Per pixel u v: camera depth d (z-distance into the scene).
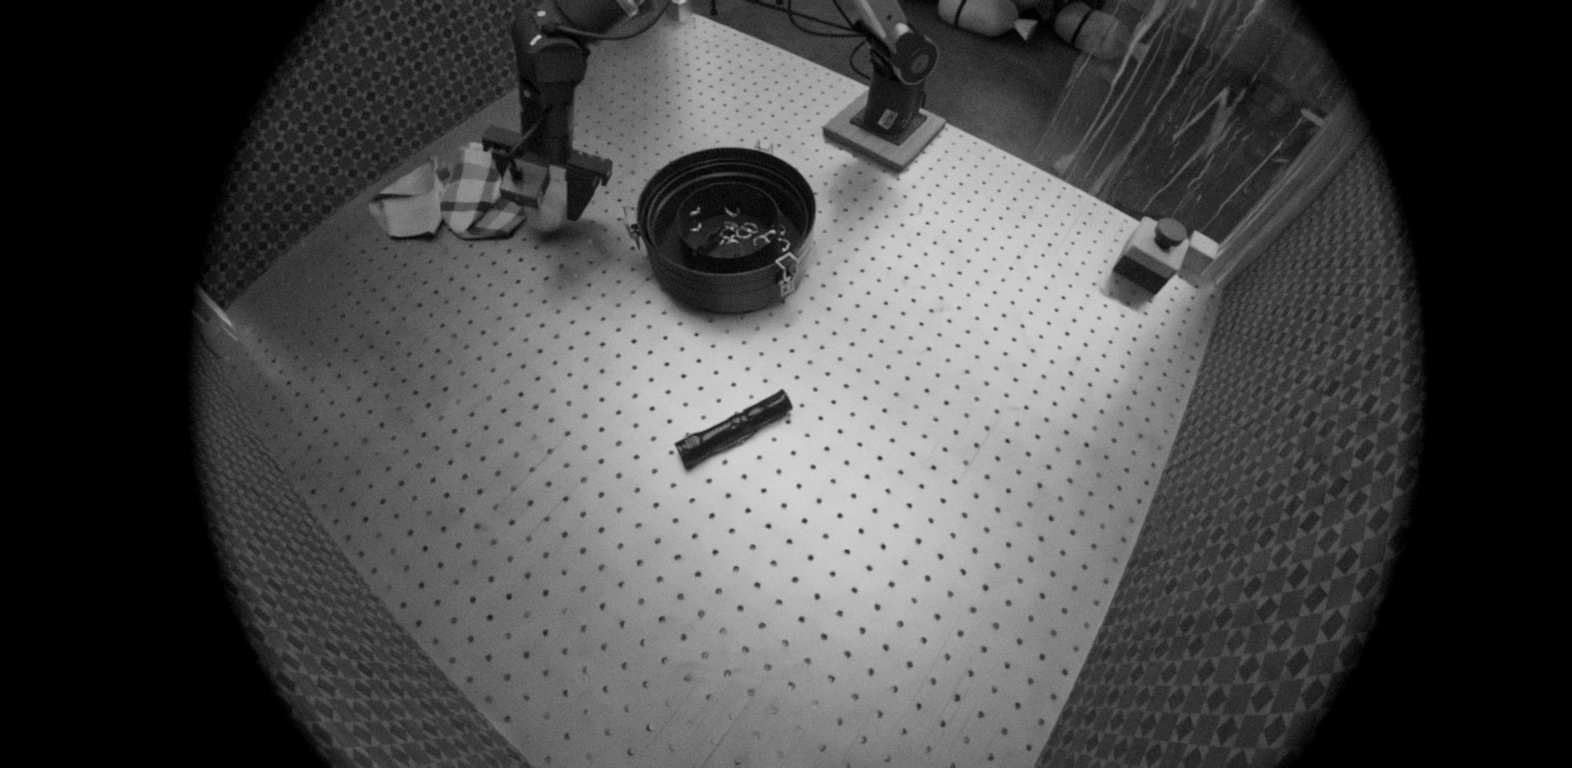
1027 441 0.581
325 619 0.352
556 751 0.421
